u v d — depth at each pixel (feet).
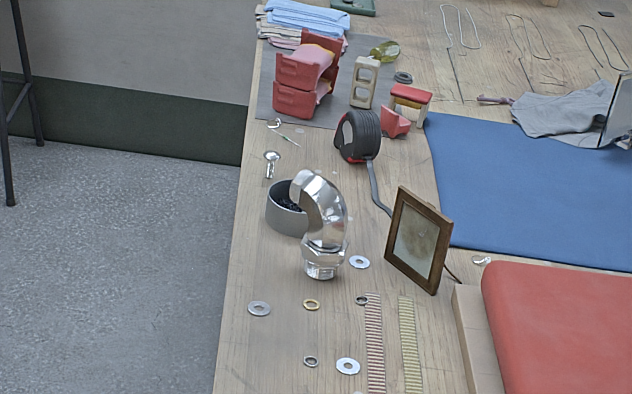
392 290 4.032
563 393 3.274
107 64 9.659
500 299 3.701
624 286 3.877
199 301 8.225
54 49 9.585
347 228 4.375
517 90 5.966
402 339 3.765
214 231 9.131
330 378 3.523
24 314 7.751
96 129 9.987
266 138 4.965
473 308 3.883
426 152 5.103
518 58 6.397
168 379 7.383
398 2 6.961
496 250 4.387
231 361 3.518
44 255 8.430
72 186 9.404
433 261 3.991
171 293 8.258
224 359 3.522
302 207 3.933
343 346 3.684
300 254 4.148
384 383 3.535
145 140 10.046
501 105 5.744
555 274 3.874
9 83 9.524
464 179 4.841
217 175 9.986
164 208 9.327
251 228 4.257
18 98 9.208
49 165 9.657
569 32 6.980
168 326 7.895
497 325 3.623
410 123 5.176
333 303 3.897
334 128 5.161
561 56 6.559
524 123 5.508
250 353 3.570
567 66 6.424
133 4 9.374
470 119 5.492
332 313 3.842
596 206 4.880
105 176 9.644
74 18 9.438
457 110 5.594
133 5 9.379
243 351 3.574
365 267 4.131
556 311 3.664
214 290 8.382
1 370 7.194
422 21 6.714
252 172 4.659
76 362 7.385
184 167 10.019
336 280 4.031
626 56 6.748
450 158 5.023
